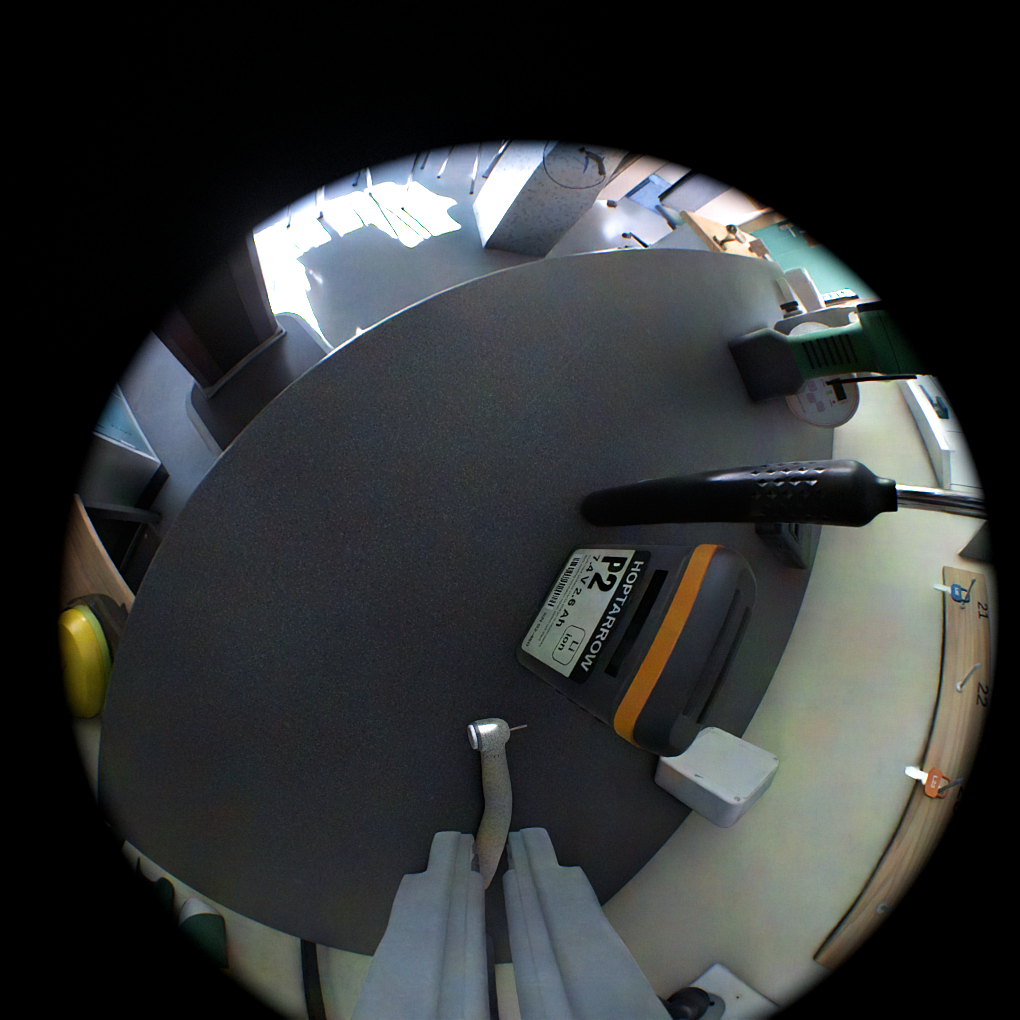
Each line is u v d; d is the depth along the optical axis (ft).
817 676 0.770
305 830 0.317
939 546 0.470
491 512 0.374
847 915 0.217
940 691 0.326
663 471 0.489
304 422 0.253
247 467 0.232
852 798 0.449
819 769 0.590
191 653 0.228
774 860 0.512
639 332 0.421
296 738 0.305
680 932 0.522
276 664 0.286
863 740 0.519
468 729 0.397
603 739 0.528
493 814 0.409
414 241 1.999
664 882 0.686
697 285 0.481
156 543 1.525
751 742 0.827
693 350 0.492
